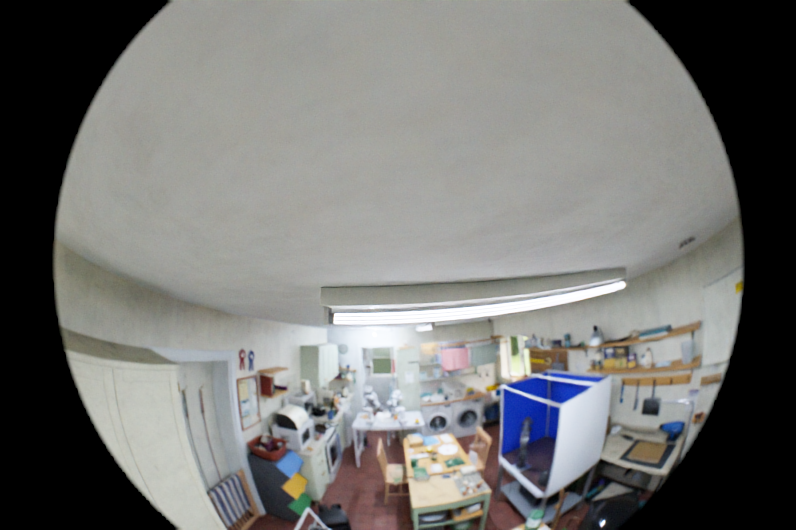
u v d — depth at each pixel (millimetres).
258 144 98
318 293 532
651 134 51
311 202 165
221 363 1246
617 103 50
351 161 127
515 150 115
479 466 1474
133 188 72
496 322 4139
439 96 83
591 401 793
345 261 308
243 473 803
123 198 71
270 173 125
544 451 1090
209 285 444
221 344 1231
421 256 303
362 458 2328
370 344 4344
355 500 1267
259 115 79
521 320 3198
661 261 556
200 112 59
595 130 79
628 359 919
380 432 3376
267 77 59
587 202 161
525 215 196
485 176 143
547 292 496
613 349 1161
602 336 1356
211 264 287
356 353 4268
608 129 72
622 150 83
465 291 468
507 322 3678
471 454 1639
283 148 106
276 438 1337
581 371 1635
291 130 95
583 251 313
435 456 1522
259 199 150
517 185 151
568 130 88
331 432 2076
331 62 61
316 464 1401
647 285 899
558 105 73
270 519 567
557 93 66
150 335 530
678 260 528
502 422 1465
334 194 159
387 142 114
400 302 453
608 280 494
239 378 1346
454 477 1165
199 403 885
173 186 100
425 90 80
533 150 112
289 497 830
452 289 469
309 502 980
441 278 431
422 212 192
